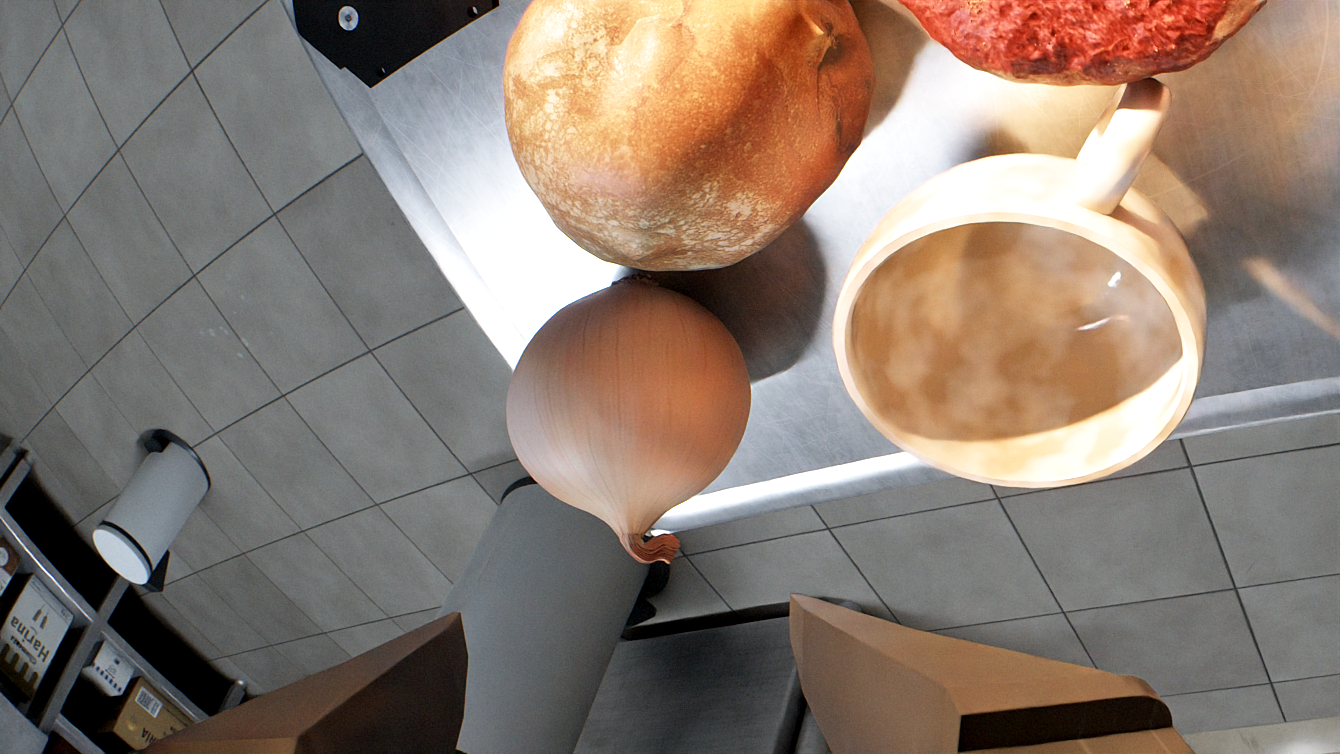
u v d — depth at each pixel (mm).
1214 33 193
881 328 272
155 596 1631
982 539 1649
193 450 1305
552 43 178
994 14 182
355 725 94
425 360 1256
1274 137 269
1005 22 184
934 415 286
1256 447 1523
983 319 299
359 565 1605
